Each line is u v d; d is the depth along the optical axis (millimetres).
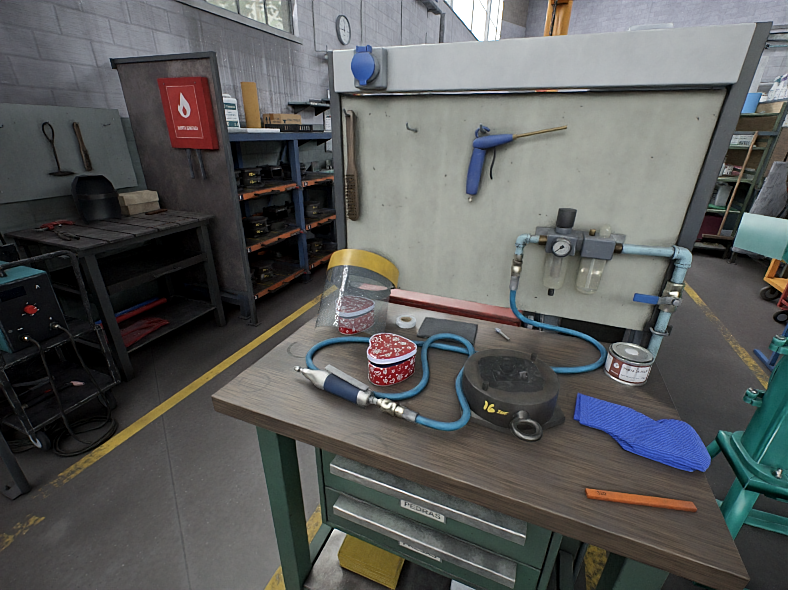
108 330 2048
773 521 1445
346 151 1007
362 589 1047
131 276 2257
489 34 13704
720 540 496
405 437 654
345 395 721
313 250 3903
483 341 956
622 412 708
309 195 4659
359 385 714
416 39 7037
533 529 648
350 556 1067
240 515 1449
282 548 1000
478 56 781
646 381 805
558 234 821
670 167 756
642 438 638
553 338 975
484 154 851
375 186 1013
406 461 607
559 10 2663
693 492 562
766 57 4210
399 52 835
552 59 736
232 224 2561
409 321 1020
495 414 658
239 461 1682
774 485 1106
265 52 3599
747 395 1174
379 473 726
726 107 686
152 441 1782
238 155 3396
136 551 1321
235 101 3073
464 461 608
